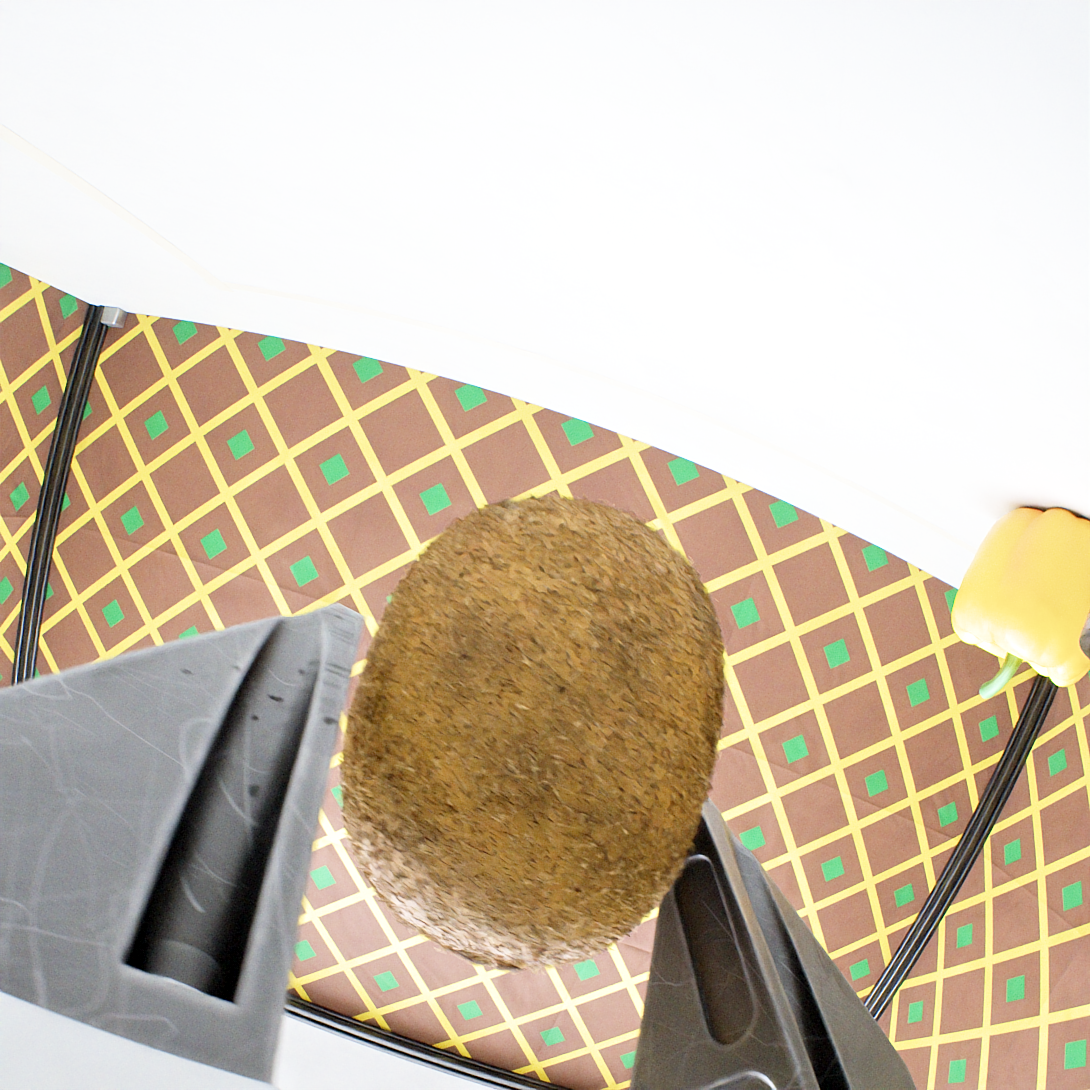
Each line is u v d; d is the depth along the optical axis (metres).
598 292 0.271
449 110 0.154
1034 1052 0.438
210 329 0.546
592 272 0.251
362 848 0.085
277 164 0.210
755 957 0.079
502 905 0.075
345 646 0.076
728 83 0.107
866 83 0.088
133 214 0.283
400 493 0.582
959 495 0.322
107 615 0.643
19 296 0.437
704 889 0.094
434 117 0.160
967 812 0.611
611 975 0.706
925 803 0.614
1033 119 0.072
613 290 0.263
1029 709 0.565
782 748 0.615
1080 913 0.443
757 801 0.633
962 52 0.066
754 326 0.245
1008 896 0.540
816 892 0.655
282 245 0.308
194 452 0.585
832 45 0.081
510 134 0.161
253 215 0.270
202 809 0.054
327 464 0.579
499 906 0.076
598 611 0.075
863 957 0.672
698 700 0.080
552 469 0.563
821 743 0.609
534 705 0.072
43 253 0.368
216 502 0.598
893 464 0.331
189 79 0.148
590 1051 0.740
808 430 0.345
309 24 0.117
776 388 0.304
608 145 0.153
